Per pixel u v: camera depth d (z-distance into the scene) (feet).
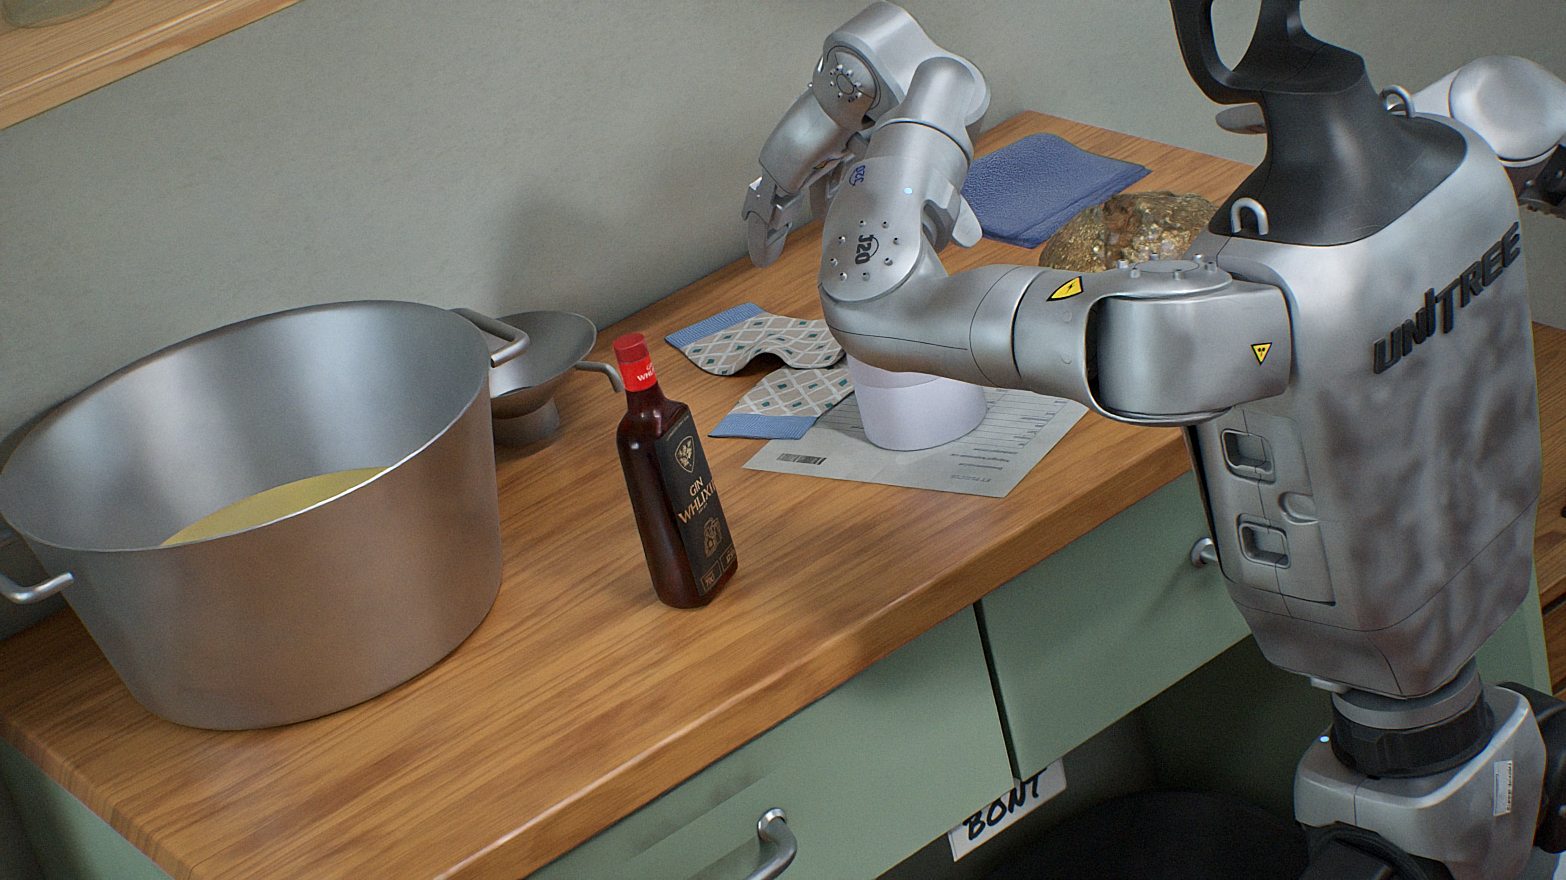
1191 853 8.712
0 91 5.624
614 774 5.677
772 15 7.568
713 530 6.135
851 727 6.084
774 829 5.970
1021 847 8.835
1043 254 6.832
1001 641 6.273
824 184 6.316
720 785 5.918
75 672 6.516
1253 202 5.149
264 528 5.768
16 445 6.654
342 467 6.757
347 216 6.998
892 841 6.230
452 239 7.179
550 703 5.947
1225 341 5.042
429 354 6.548
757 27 7.550
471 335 6.363
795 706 5.899
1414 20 8.948
